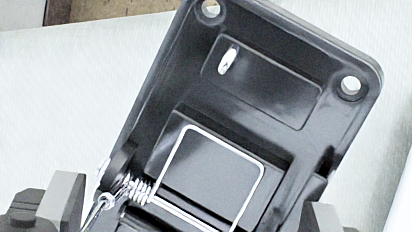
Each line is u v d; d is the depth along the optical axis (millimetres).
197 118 268
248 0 258
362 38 401
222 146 266
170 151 271
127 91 409
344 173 400
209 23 264
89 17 1330
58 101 411
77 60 411
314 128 265
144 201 275
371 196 398
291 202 272
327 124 263
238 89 263
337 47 256
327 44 256
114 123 409
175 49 268
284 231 265
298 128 262
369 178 399
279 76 259
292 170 270
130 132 277
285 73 258
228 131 269
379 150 399
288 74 258
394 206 383
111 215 288
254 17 260
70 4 1327
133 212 286
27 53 414
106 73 410
